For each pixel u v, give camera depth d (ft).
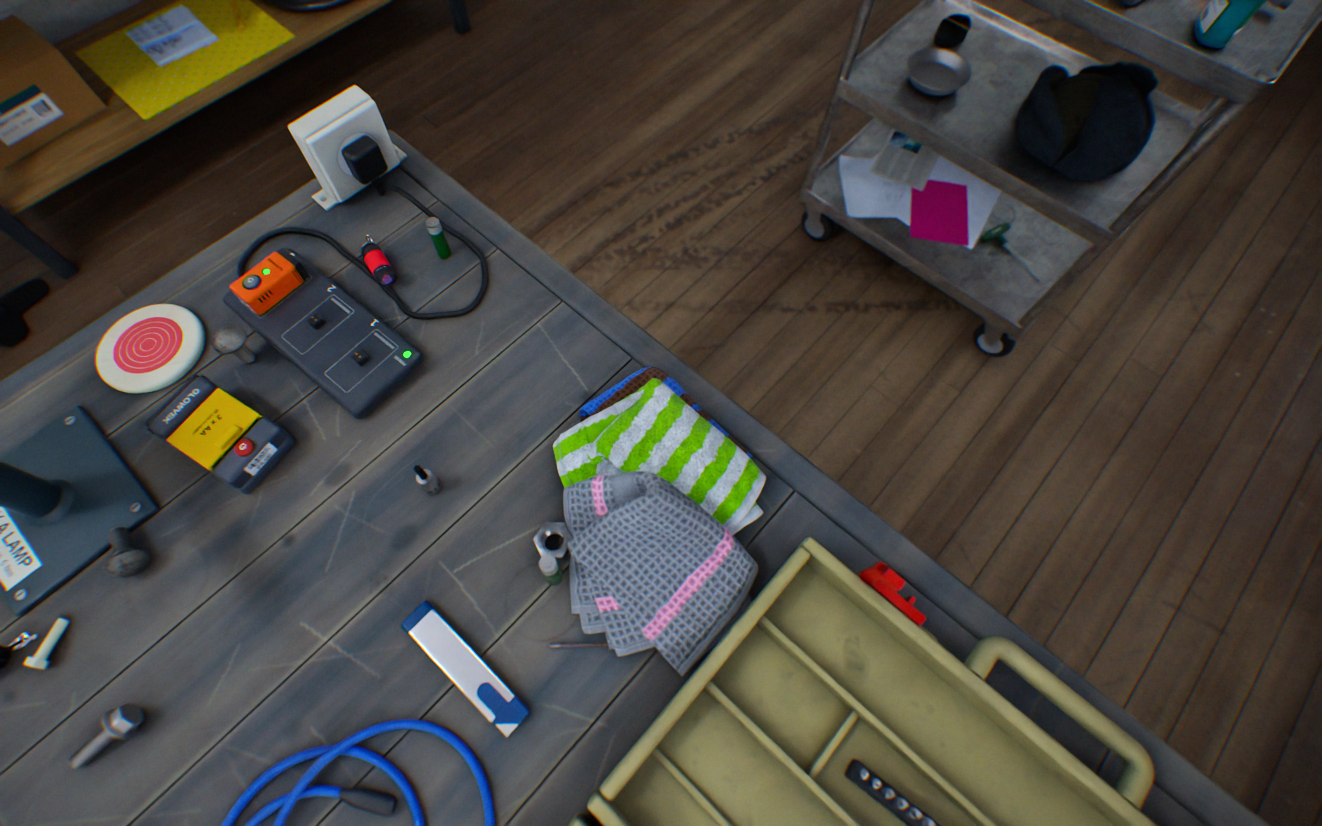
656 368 2.056
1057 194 4.242
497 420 2.034
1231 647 4.492
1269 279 5.865
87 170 5.462
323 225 2.374
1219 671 4.424
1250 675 4.414
